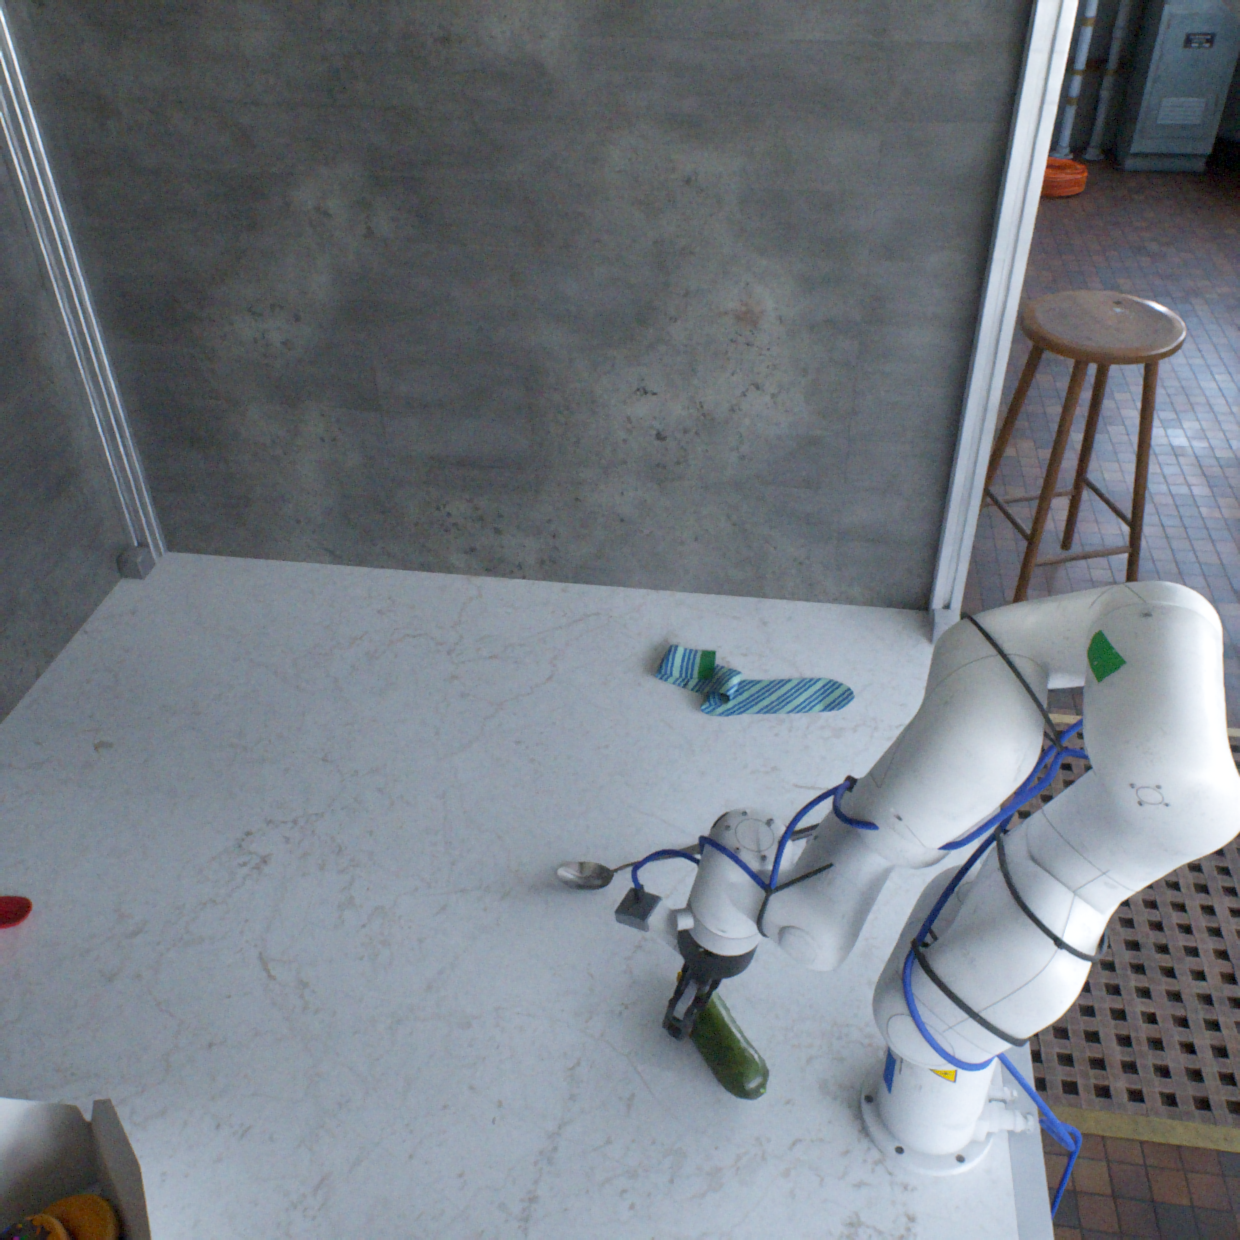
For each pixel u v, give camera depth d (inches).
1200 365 158.03
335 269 64.34
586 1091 47.54
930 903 39.45
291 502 73.96
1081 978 33.74
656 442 67.54
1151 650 31.23
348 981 51.78
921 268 59.49
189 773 61.89
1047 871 35.00
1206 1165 73.98
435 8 55.87
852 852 41.36
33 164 61.83
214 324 67.45
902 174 57.00
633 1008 50.45
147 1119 47.02
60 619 69.63
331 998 51.13
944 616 68.70
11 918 54.46
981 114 54.95
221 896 55.56
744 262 60.67
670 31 54.89
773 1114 46.65
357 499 73.06
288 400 69.65
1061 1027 81.26
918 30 53.33
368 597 73.56
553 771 61.50
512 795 60.23
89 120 61.62
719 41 54.82
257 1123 46.78
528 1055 48.83
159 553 77.27
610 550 72.40
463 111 58.42
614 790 60.37
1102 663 31.98
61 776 61.91
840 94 55.35
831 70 54.81
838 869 40.78
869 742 62.75
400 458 70.82
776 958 52.29
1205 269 182.92
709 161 58.01
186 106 60.40
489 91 57.67
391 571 75.68
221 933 53.91
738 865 40.39
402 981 51.72
